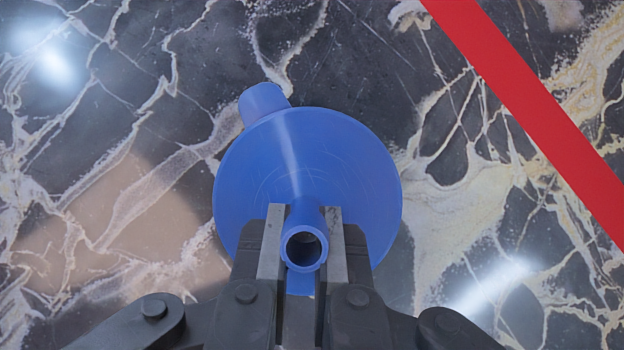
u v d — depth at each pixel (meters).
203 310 0.099
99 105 0.245
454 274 0.252
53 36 0.245
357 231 0.130
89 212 0.243
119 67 0.246
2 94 0.243
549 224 0.255
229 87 0.249
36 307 0.240
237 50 0.250
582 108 0.258
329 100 0.251
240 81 0.249
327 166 0.164
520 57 0.257
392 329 0.097
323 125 0.185
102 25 0.247
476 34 0.256
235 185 0.181
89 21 0.246
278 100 0.199
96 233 0.243
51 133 0.243
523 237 0.254
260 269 0.106
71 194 0.243
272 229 0.121
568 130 0.257
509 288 0.253
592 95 0.259
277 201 0.154
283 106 0.199
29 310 0.240
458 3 0.257
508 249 0.254
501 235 0.254
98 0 0.247
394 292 0.250
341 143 0.178
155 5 0.248
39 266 0.241
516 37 0.258
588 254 0.256
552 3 0.260
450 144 0.254
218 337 0.086
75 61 0.245
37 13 0.245
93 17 0.247
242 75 0.249
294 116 0.190
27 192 0.242
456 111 0.255
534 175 0.256
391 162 0.195
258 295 0.097
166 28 0.248
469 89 0.255
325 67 0.252
